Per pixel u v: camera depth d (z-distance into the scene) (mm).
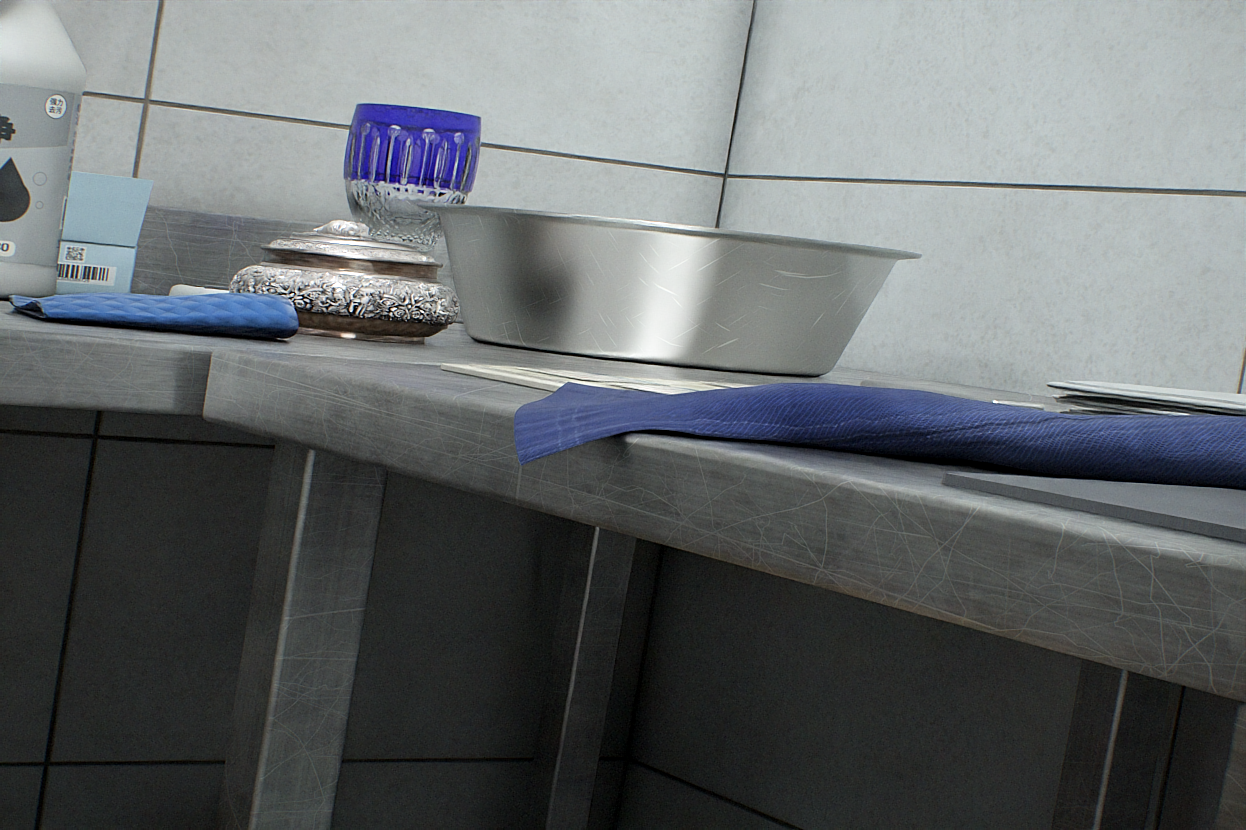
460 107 1914
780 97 1984
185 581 1863
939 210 1801
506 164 1941
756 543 727
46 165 1389
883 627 1808
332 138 1867
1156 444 760
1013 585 630
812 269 1429
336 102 1864
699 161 2026
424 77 1896
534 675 2024
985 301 1747
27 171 1381
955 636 1739
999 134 1752
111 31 1772
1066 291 1678
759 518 726
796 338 1451
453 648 1983
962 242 1775
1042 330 1694
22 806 1828
